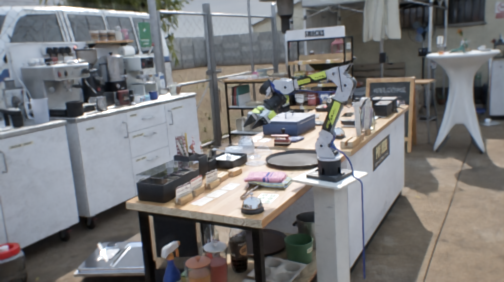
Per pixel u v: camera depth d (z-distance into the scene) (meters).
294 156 2.394
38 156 3.151
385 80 5.461
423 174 4.486
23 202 3.073
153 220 2.636
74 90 3.800
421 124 6.896
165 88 4.743
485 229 3.198
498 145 5.394
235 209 1.698
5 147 2.951
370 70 9.395
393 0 6.021
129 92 4.434
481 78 8.490
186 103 4.556
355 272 2.717
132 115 3.904
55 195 3.280
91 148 3.537
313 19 8.252
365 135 2.803
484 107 7.963
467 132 6.163
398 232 3.222
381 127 3.036
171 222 2.626
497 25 8.213
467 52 5.141
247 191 1.895
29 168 3.098
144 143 4.047
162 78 4.743
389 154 3.420
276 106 1.900
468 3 8.432
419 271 2.691
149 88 4.597
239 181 2.041
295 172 2.121
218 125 6.341
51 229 3.267
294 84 1.851
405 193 3.989
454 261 2.785
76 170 3.520
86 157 3.500
